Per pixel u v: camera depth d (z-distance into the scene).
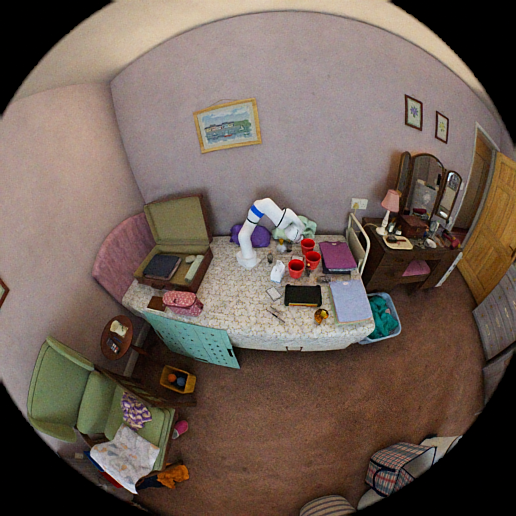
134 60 0.411
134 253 1.238
